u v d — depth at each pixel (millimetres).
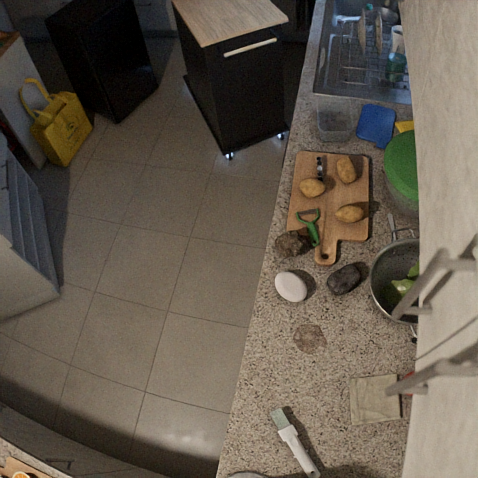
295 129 1411
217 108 2153
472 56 361
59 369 1690
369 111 1436
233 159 2507
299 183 1246
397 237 1127
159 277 2031
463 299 316
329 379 889
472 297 296
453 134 419
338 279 1020
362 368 899
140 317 1890
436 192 468
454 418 258
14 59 2103
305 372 905
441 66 488
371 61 1647
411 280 952
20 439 947
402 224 1152
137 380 1678
